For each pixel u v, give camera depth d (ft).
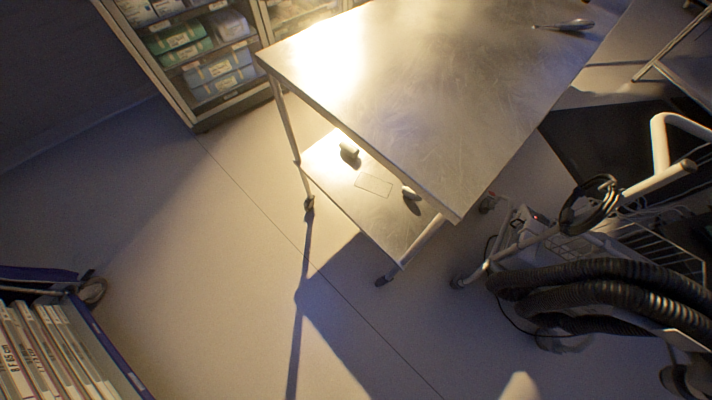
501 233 3.090
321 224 4.148
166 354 3.149
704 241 2.486
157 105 5.611
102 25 4.340
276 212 4.249
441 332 3.347
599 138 5.218
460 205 1.205
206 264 3.777
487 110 1.557
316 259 3.849
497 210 4.319
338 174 3.007
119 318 3.348
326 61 1.799
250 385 3.009
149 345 3.194
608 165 4.832
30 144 4.690
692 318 1.211
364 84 1.667
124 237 3.969
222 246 3.929
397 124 1.478
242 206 4.299
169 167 4.706
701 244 2.521
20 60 3.854
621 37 7.775
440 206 1.243
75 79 4.577
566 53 1.946
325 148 3.212
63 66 4.323
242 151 4.922
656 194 4.487
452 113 1.536
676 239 2.554
